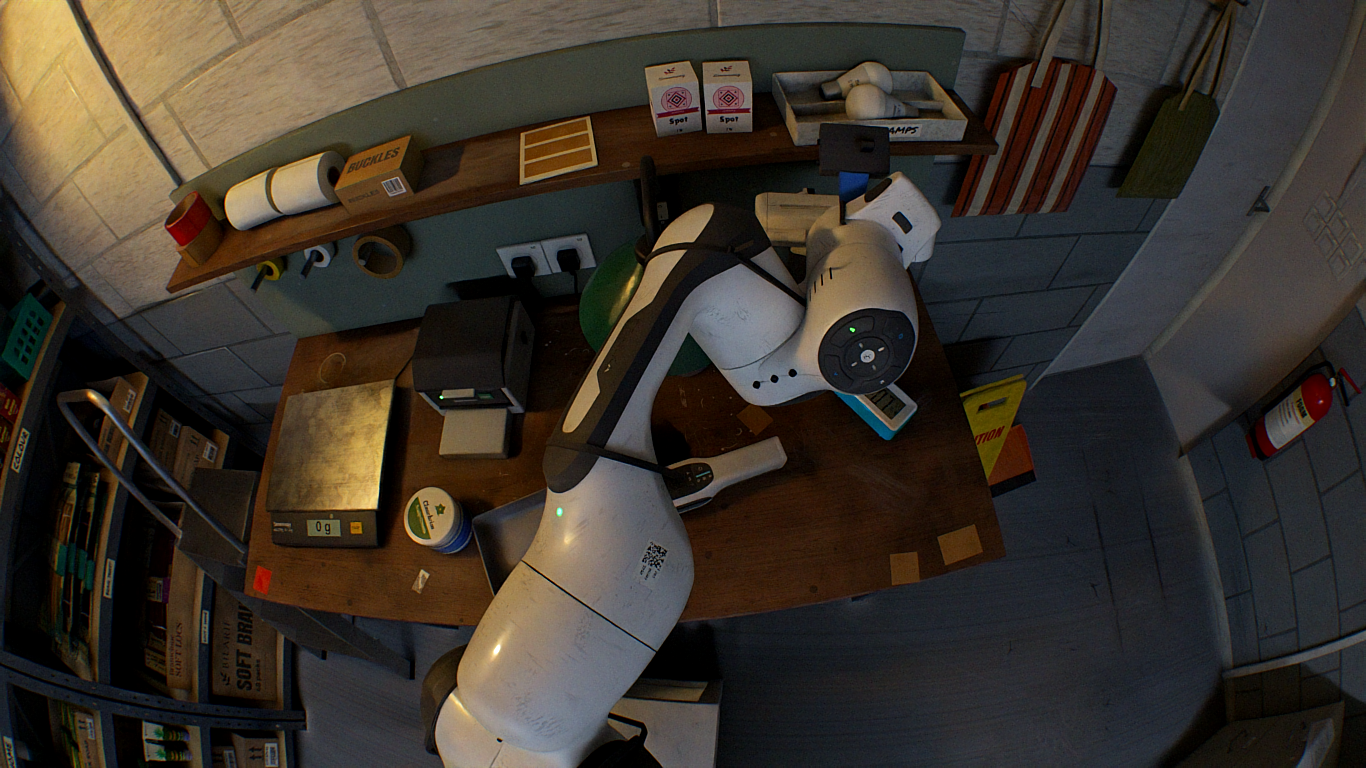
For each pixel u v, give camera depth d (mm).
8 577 416
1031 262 1088
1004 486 1558
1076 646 1198
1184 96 574
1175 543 1282
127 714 528
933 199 909
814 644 1381
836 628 1400
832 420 834
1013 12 570
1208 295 1289
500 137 687
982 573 1415
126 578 942
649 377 333
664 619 295
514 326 881
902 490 755
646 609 285
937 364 867
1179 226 1034
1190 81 554
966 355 1450
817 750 1191
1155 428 1554
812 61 645
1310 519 672
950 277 1119
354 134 654
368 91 623
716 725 728
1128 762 876
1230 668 871
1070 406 1679
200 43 459
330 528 765
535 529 774
